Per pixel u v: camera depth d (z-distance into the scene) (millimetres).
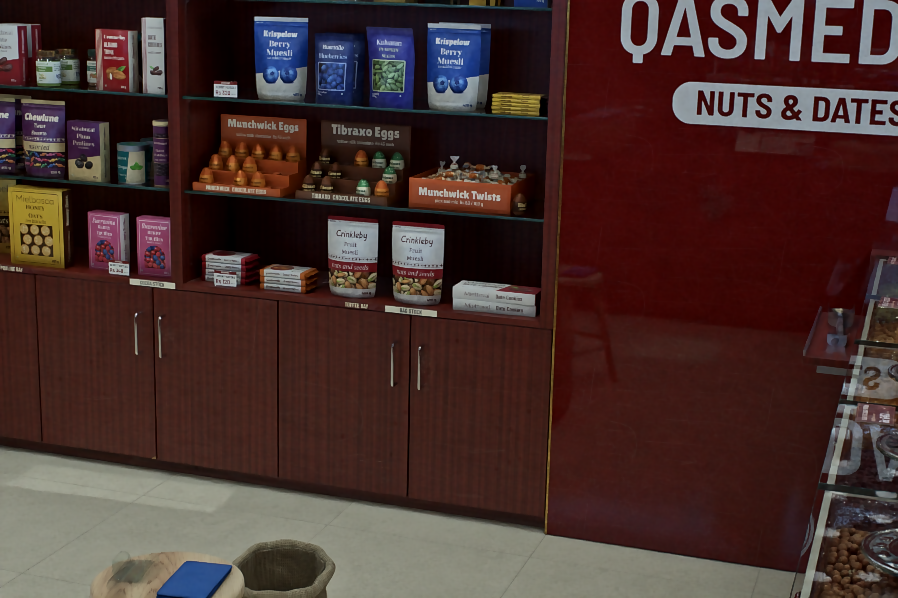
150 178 4751
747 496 3935
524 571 3905
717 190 3784
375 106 4091
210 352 4401
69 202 4542
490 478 4180
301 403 4334
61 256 4545
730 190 3773
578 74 3841
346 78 4106
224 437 4450
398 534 4137
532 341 4046
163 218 4435
